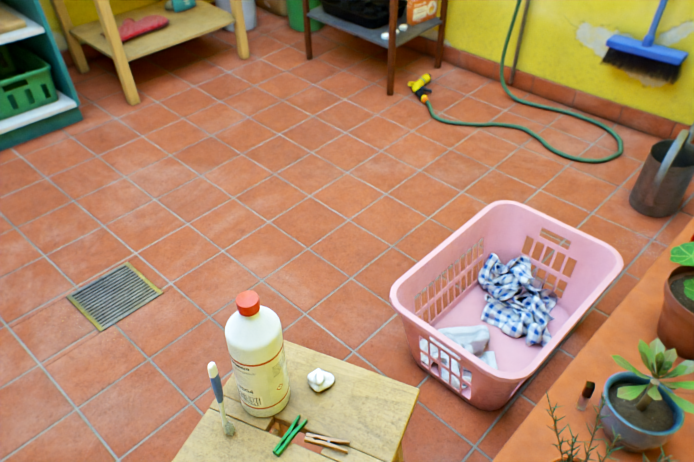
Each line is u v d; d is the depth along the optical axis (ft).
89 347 5.408
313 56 9.791
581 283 5.393
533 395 4.963
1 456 4.680
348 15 8.820
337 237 6.457
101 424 4.840
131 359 5.298
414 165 7.451
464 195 6.978
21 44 8.331
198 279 6.013
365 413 3.207
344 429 3.140
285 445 3.047
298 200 6.955
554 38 8.121
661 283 4.786
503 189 7.049
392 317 5.605
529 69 8.608
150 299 5.805
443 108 8.480
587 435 3.822
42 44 7.754
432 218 6.674
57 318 5.672
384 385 3.335
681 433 3.841
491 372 4.168
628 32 7.442
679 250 3.783
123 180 7.286
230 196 7.038
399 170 7.375
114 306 5.753
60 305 5.792
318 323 5.564
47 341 5.474
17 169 7.468
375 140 7.892
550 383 5.048
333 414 3.205
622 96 7.878
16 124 7.662
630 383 3.787
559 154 7.514
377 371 5.152
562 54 8.154
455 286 5.885
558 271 6.025
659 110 7.650
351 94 8.830
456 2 8.911
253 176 7.322
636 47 7.226
